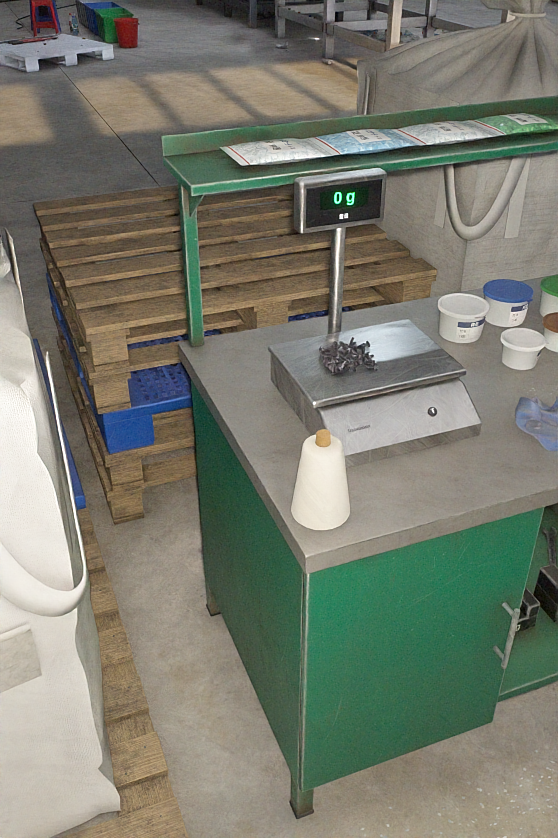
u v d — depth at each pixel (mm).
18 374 1145
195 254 1701
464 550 1466
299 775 1687
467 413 1498
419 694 1669
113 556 2477
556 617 1993
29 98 7559
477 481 1415
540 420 1524
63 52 8736
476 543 1468
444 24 9189
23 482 1176
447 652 1624
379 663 1557
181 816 1648
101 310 2287
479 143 1671
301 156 1538
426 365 1541
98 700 1605
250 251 2643
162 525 2594
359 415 1453
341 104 7339
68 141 6337
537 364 1752
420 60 2884
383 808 1807
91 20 10552
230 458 1674
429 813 1797
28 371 1161
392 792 1839
